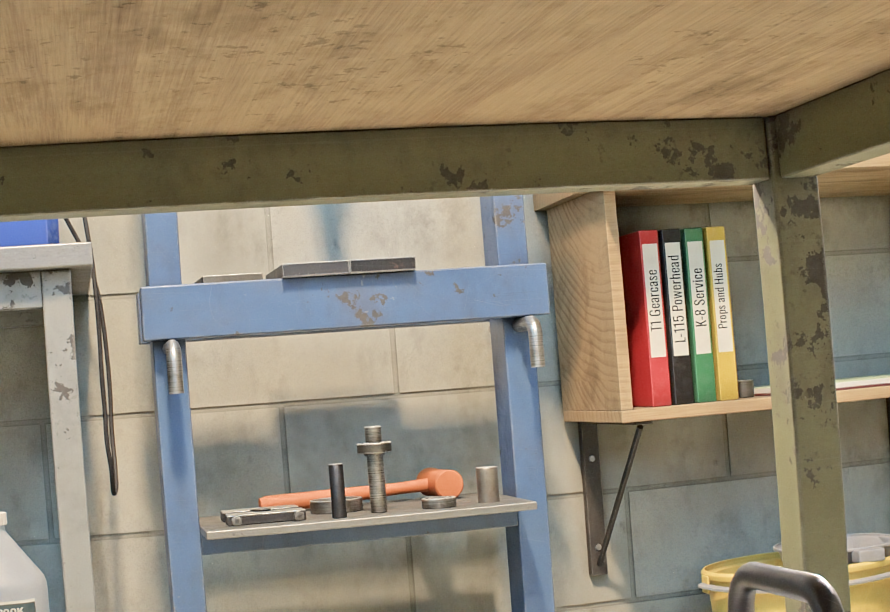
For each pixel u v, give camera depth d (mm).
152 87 899
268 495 2618
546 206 2692
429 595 2668
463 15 781
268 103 982
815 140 1116
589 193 2521
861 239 2903
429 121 1100
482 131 1130
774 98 1101
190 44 796
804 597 882
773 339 1194
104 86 883
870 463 2879
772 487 2826
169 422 2273
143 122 1011
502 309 2354
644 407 2513
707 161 1169
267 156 1094
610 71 959
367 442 2291
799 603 1170
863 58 965
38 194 1056
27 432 2534
